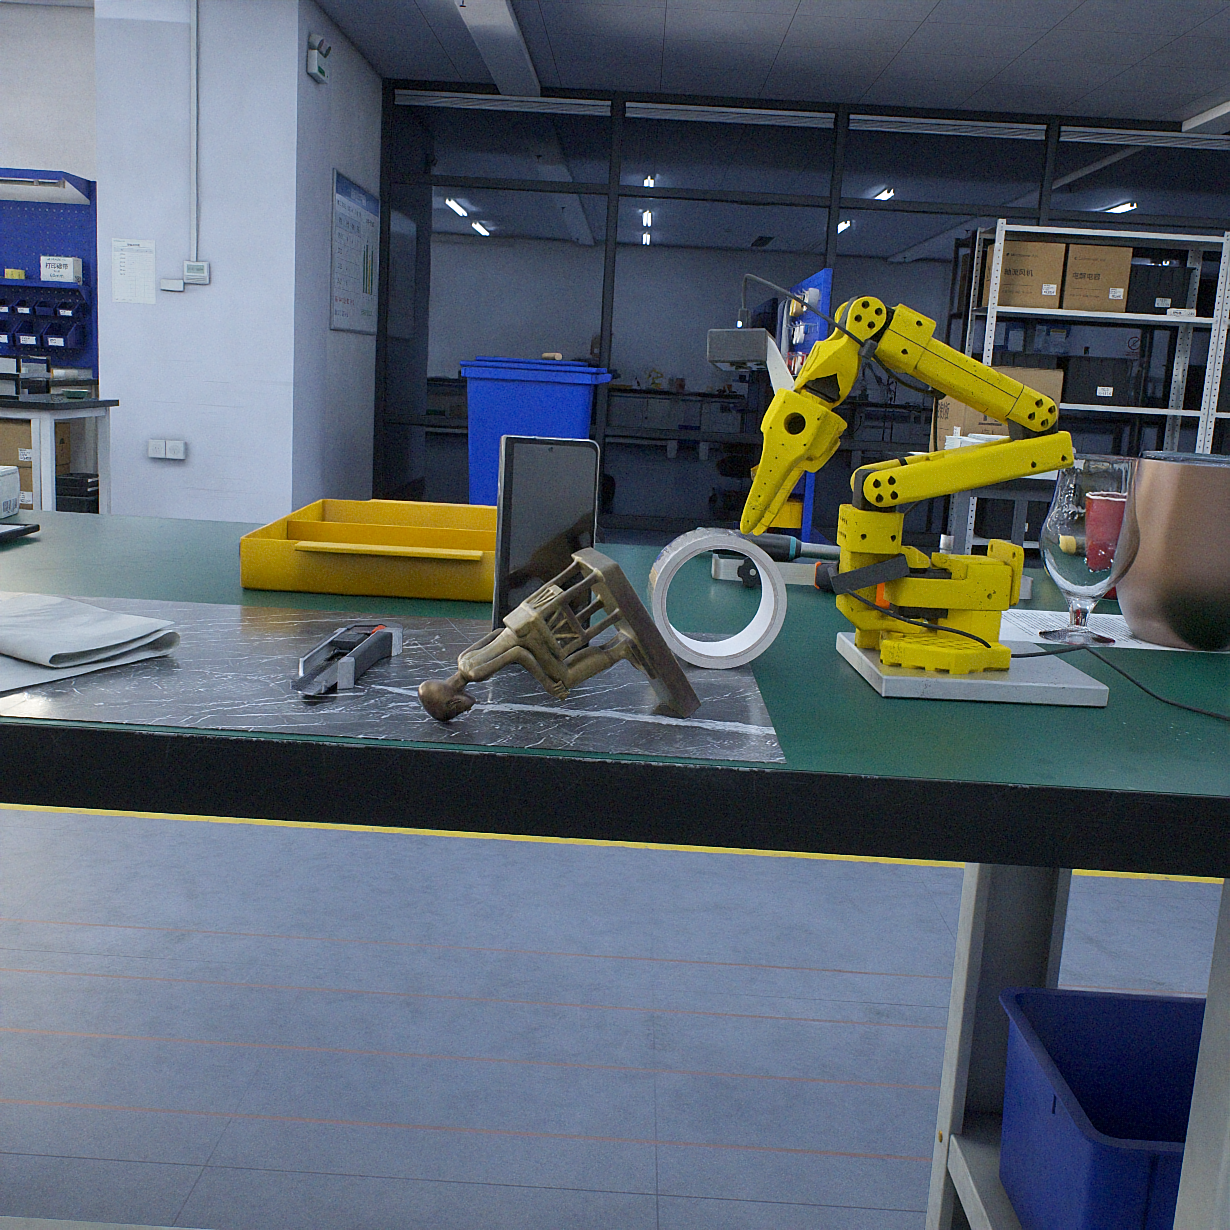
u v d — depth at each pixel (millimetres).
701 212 9829
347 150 7387
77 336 7057
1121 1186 1113
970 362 892
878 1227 1627
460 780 713
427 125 9791
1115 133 8189
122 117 6318
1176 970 2413
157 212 6392
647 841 717
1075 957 2444
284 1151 1713
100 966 2190
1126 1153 1107
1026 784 710
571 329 9994
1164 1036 1378
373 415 8556
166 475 6616
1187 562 1090
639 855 2833
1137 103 7723
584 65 7562
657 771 710
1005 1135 1369
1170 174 10065
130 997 2092
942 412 4807
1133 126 8170
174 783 717
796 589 1326
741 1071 1975
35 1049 1923
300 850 2751
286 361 6505
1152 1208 1110
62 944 2262
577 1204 1638
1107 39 6383
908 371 897
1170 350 10395
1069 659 1052
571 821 716
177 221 6398
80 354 7167
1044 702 889
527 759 711
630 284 9819
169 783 717
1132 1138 1394
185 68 6273
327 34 6790
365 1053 1965
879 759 740
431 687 751
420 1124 1790
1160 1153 1093
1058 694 889
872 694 895
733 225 9932
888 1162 1765
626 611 768
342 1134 1757
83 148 7022
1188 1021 1375
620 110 8216
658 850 2869
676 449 10612
